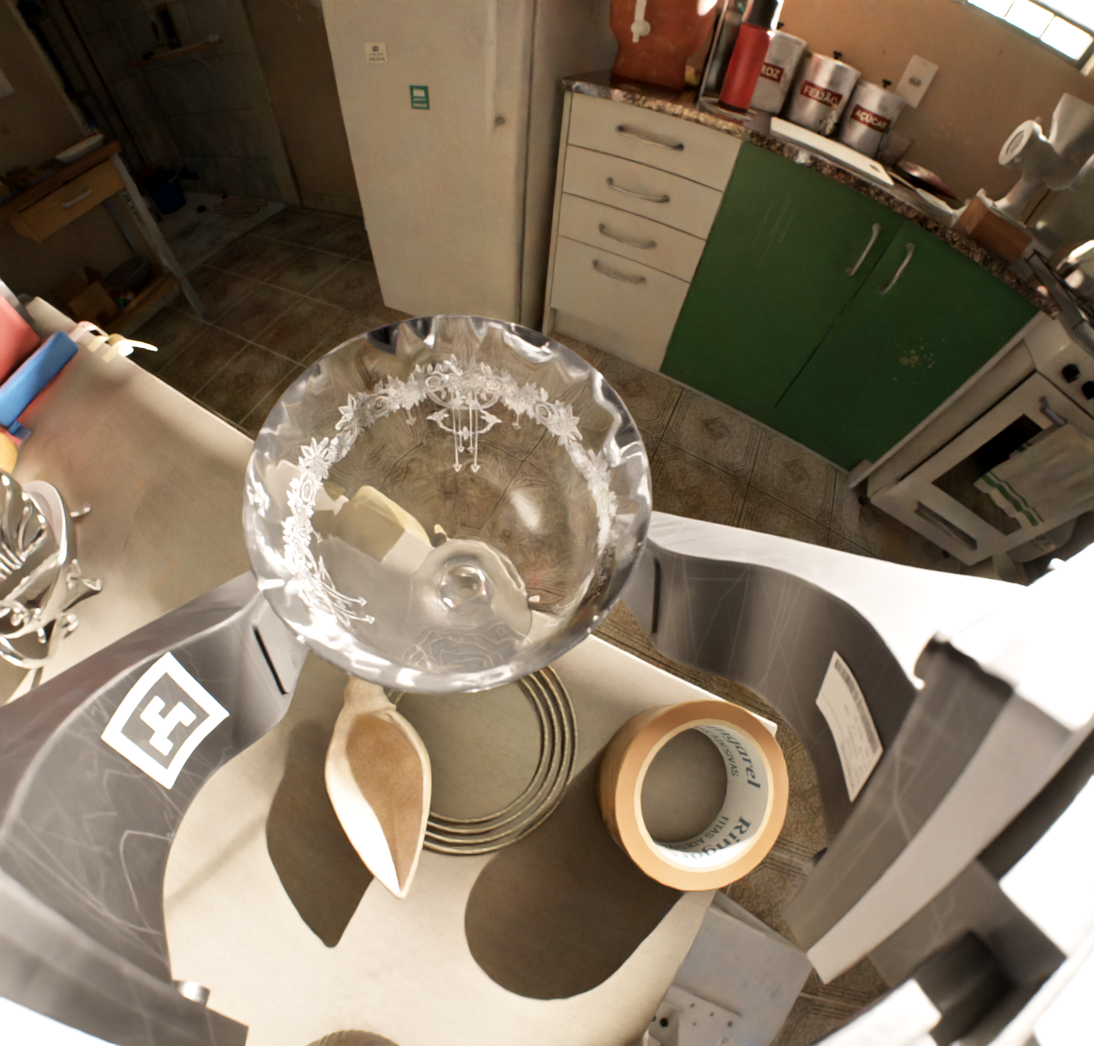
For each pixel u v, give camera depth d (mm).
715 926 412
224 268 1704
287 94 1395
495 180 900
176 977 139
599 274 1192
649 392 1440
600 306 1291
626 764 187
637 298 1201
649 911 189
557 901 191
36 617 182
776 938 436
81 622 227
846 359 995
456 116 782
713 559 62
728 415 1427
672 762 230
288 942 163
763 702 998
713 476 1302
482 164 874
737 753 213
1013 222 529
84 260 1114
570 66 766
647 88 740
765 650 60
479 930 180
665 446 1338
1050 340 578
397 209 1091
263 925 165
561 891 194
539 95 747
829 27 631
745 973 379
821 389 1114
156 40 1221
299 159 1727
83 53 1157
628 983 169
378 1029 146
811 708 51
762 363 1161
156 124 1751
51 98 699
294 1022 140
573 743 233
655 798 220
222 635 52
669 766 229
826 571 53
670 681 253
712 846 188
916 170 697
